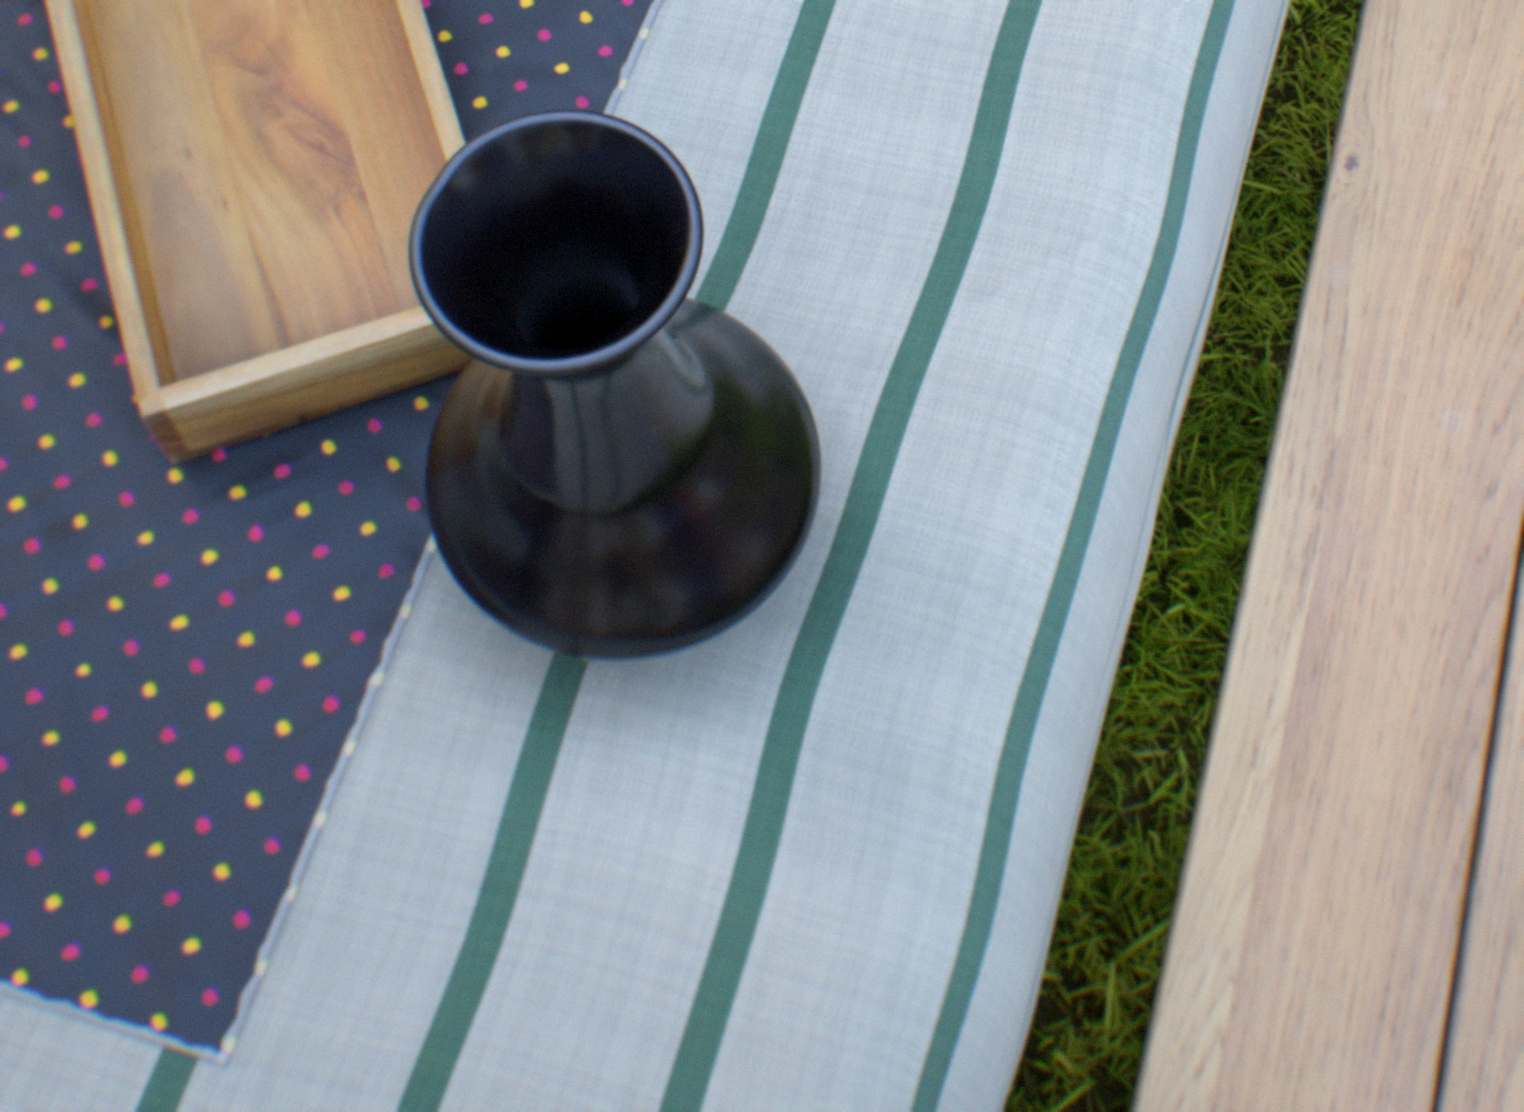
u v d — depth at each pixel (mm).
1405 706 1349
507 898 1014
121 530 1095
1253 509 1891
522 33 1217
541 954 1003
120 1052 989
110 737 1050
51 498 1103
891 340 1132
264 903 1015
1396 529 1398
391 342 1084
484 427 1001
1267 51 1393
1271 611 1376
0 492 1105
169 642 1070
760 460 1011
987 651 1053
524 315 934
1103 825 1777
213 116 1184
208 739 1049
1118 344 1134
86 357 1137
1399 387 1440
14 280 1157
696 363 1001
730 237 1160
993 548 1076
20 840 1030
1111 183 1164
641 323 866
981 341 1127
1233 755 1338
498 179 904
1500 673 1373
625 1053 984
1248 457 1891
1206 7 1217
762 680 1055
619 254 925
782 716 1047
